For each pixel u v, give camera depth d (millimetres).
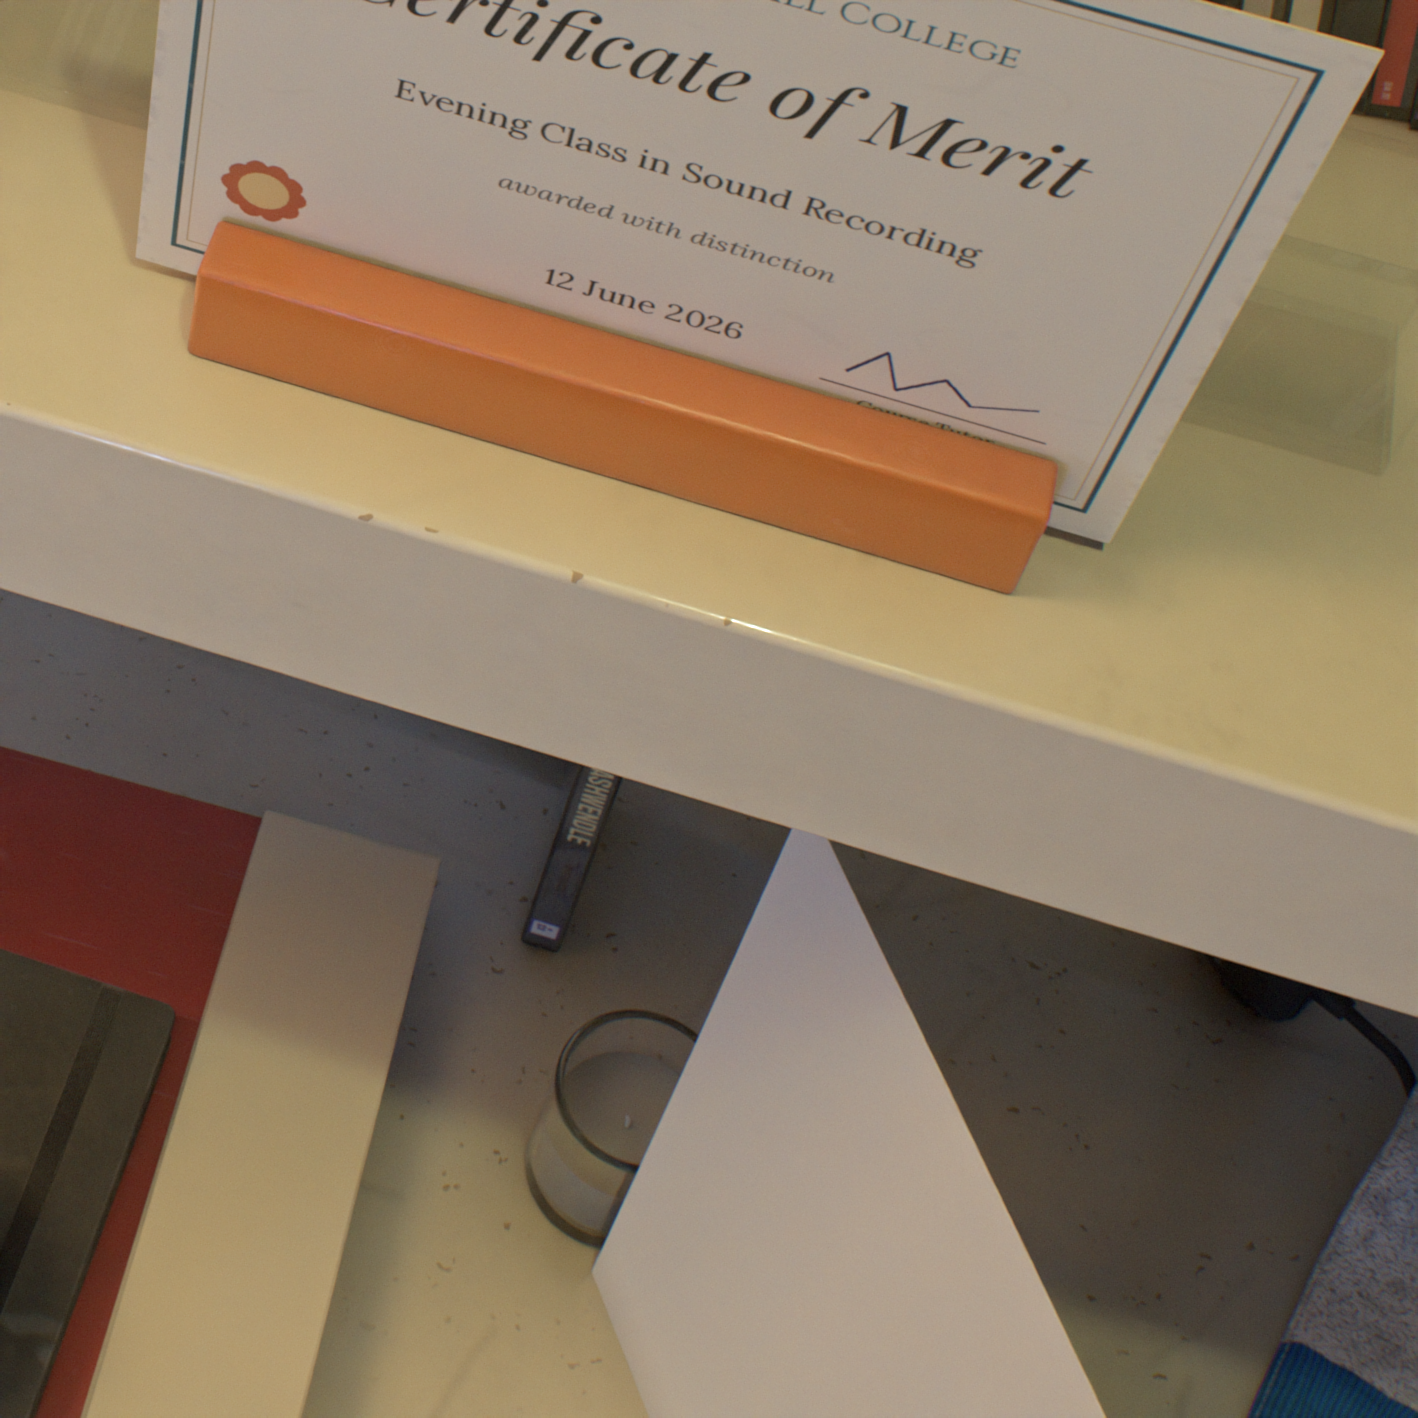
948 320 601
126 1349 966
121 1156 991
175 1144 1009
